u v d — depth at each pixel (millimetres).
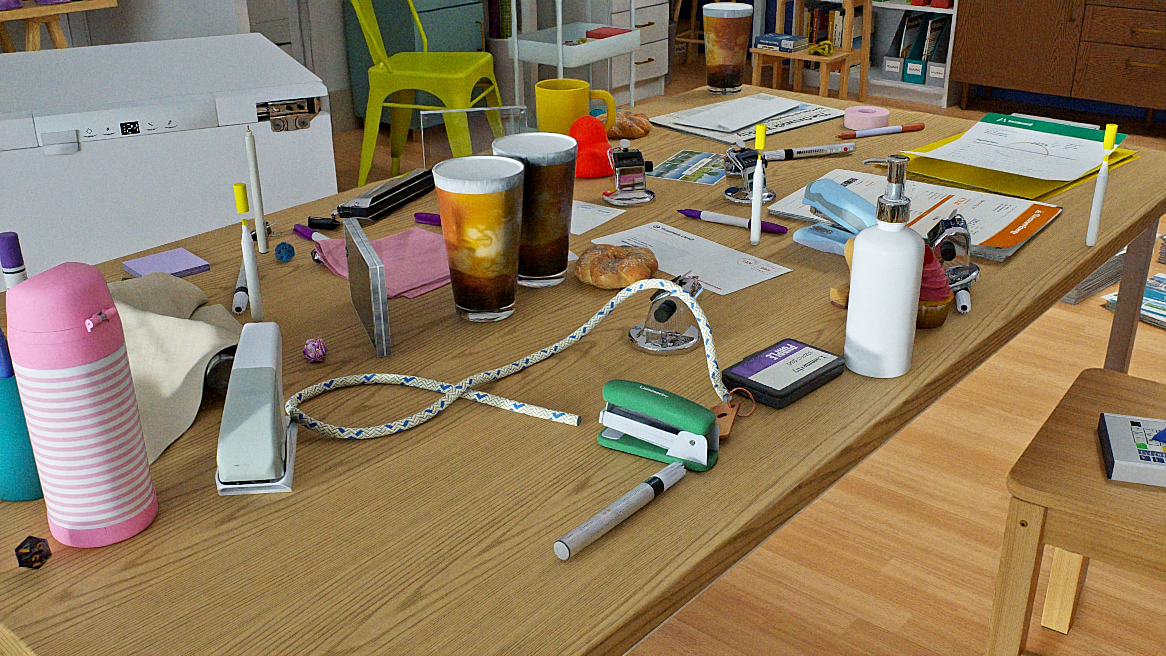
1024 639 1486
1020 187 1504
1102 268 3086
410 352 1072
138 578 756
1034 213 1400
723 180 1565
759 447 906
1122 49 4471
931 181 1552
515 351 1072
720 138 1745
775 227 1358
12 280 1137
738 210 1446
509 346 1082
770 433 926
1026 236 1318
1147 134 4628
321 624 712
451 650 689
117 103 1681
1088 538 1382
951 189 1491
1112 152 1654
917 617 1868
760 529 826
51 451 757
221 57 1997
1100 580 1953
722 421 928
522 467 881
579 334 1073
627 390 883
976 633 1830
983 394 2579
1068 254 1293
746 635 1830
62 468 761
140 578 756
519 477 868
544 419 951
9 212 1639
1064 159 1620
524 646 691
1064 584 1794
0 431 814
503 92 4920
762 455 894
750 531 815
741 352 1065
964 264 1166
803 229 1328
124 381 768
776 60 5141
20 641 700
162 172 1711
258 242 1312
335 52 4654
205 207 1758
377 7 4469
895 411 965
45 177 1643
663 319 1046
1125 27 4439
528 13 4529
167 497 846
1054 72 4666
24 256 1669
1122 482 1396
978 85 5274
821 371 992
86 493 770
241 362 861
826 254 1300
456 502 837
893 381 1009
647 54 5151
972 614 1873
